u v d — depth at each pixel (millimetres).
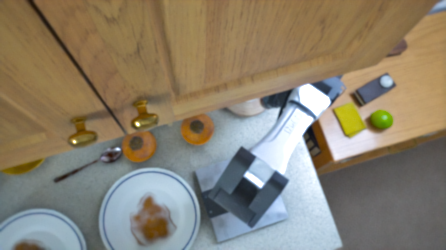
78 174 1047
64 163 1053
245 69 484
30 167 1023
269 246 1025
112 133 554
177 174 1061
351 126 1252
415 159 2060
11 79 340
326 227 1046
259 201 623
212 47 401
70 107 431
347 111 1265
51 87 375
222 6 335
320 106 688
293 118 664
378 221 1966
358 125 1254
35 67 334
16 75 337
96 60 354
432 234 1963
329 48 503
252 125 1109
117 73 389
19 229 991
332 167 1866
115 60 364
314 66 549
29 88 365
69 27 296
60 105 418
